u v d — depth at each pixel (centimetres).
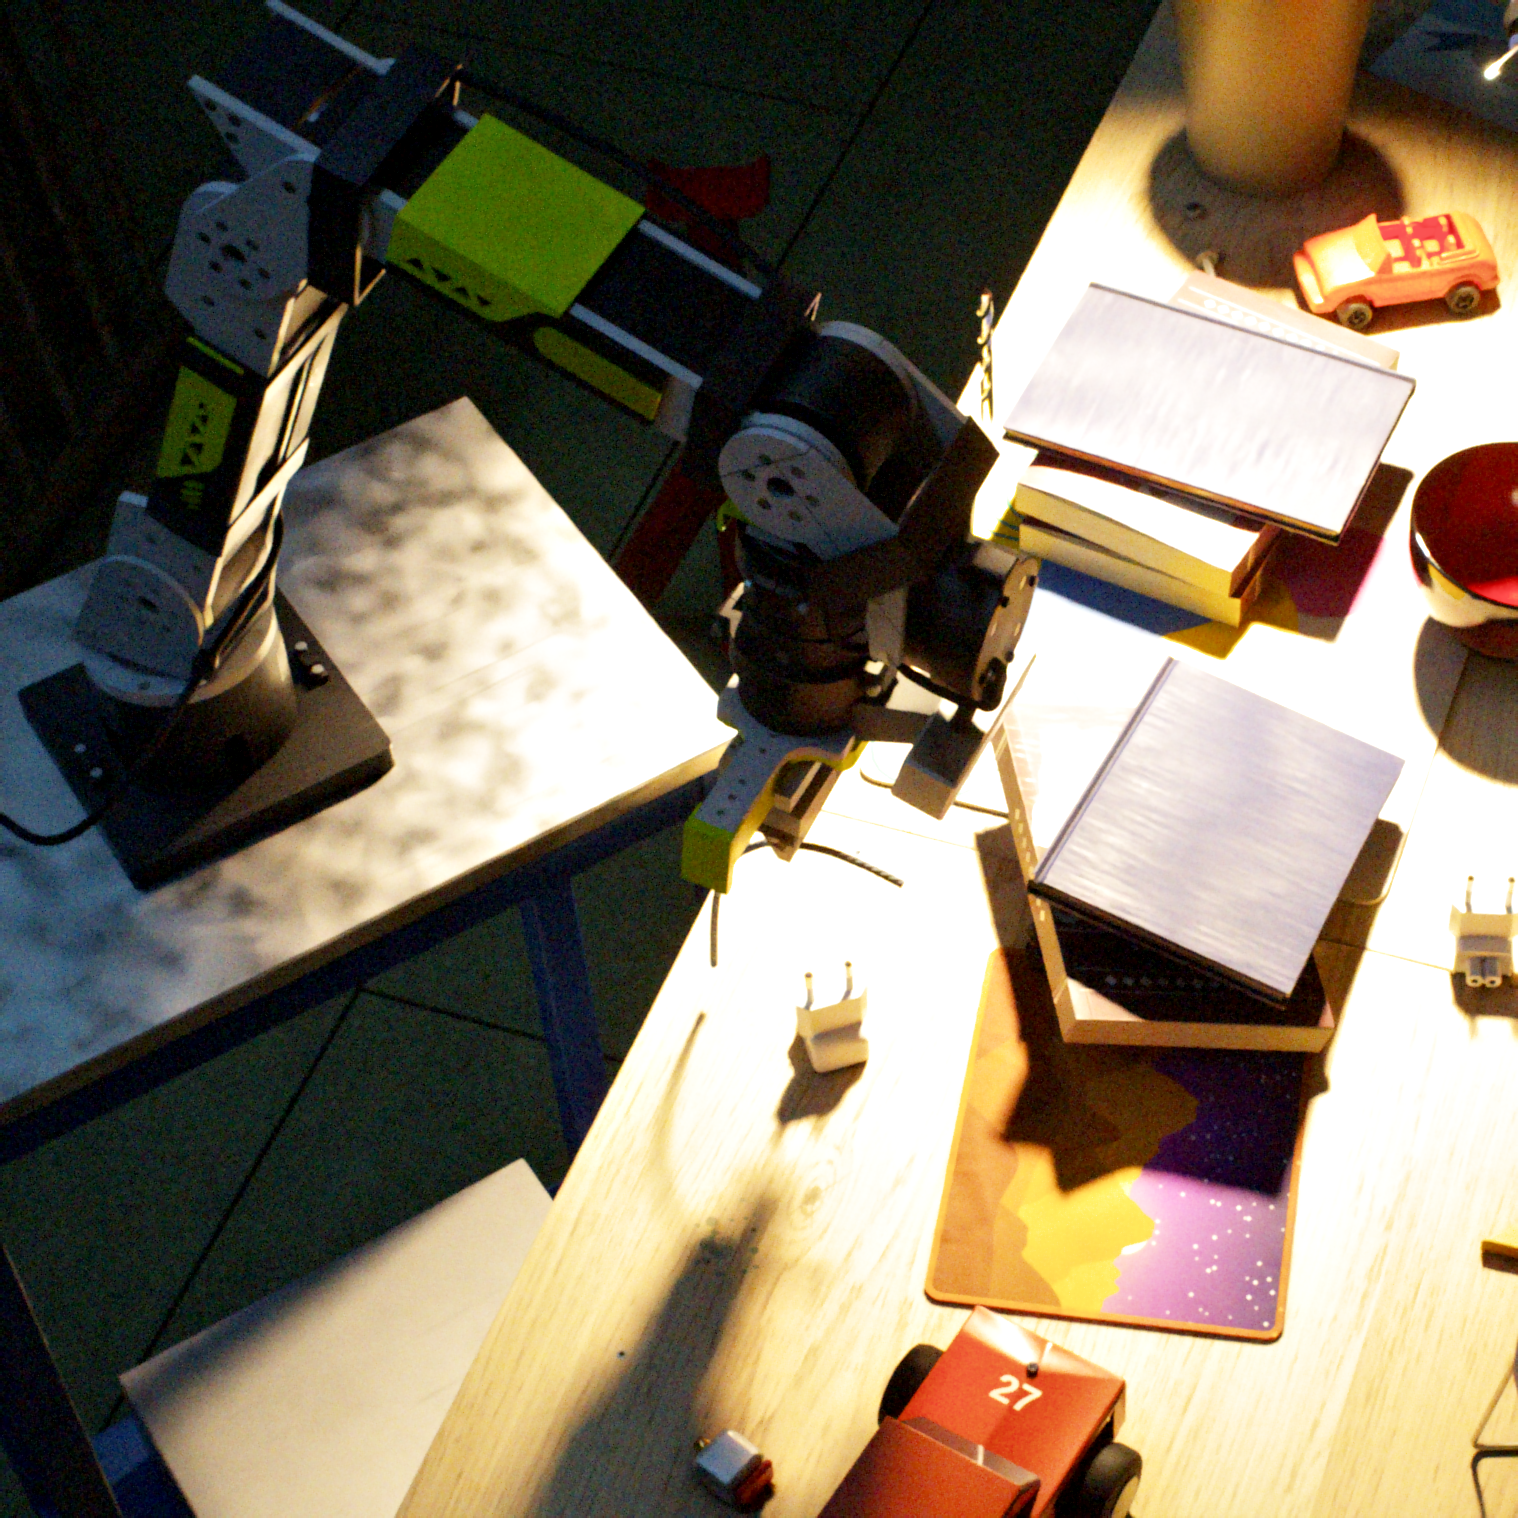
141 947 158.0
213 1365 212.9
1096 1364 145.5
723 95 350.5
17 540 301.8
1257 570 174.0
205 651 154.9
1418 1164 152.2
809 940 161.1
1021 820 158.7
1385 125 201.8
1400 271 188.0
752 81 352.0
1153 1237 149.5
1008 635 135.0
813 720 139.1
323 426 317.9
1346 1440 142.9
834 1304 147.7
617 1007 271.9
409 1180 261.0
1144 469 173.8
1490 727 169.7
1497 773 167.6
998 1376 139.3
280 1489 207.0
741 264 265.2
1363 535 178.4
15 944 158.2
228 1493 206.9
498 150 130.2
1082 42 355.7
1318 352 180.6
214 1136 264.0
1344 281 187.8
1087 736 163.0
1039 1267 148.6
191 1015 155.8
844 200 338.9
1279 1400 144.2
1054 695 171.1
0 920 159.2
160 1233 258.1
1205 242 194.9
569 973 216.8
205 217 132.0
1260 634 173.7
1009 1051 156.4
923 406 131.8
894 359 130.3
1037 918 155.9
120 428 314.3
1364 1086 155.1
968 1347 140.2
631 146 345.1
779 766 139.0
